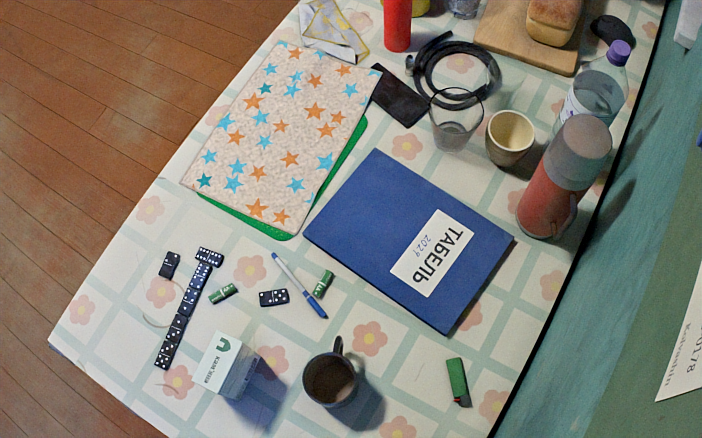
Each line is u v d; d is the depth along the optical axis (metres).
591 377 0.528
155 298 0.955
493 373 0.887
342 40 1.135
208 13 2.193
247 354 0.831
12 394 1.605
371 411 0.871
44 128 2.014
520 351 0.898
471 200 1.006
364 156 1.048
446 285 0.931
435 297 0.923
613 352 0.500
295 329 0.927
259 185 1.027
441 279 0.935
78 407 1.594
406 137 1.061
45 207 1.875
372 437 0.855
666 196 0.578
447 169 1.032
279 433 0.861
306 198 1.013
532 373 0.853
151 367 0.907
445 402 0.872
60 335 0.931
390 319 0.929
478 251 0.951
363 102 1.086
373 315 0.932
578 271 0.924
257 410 0.876
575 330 0.716
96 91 2.067
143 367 0.907
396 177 1.011
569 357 0.668
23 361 1.652
